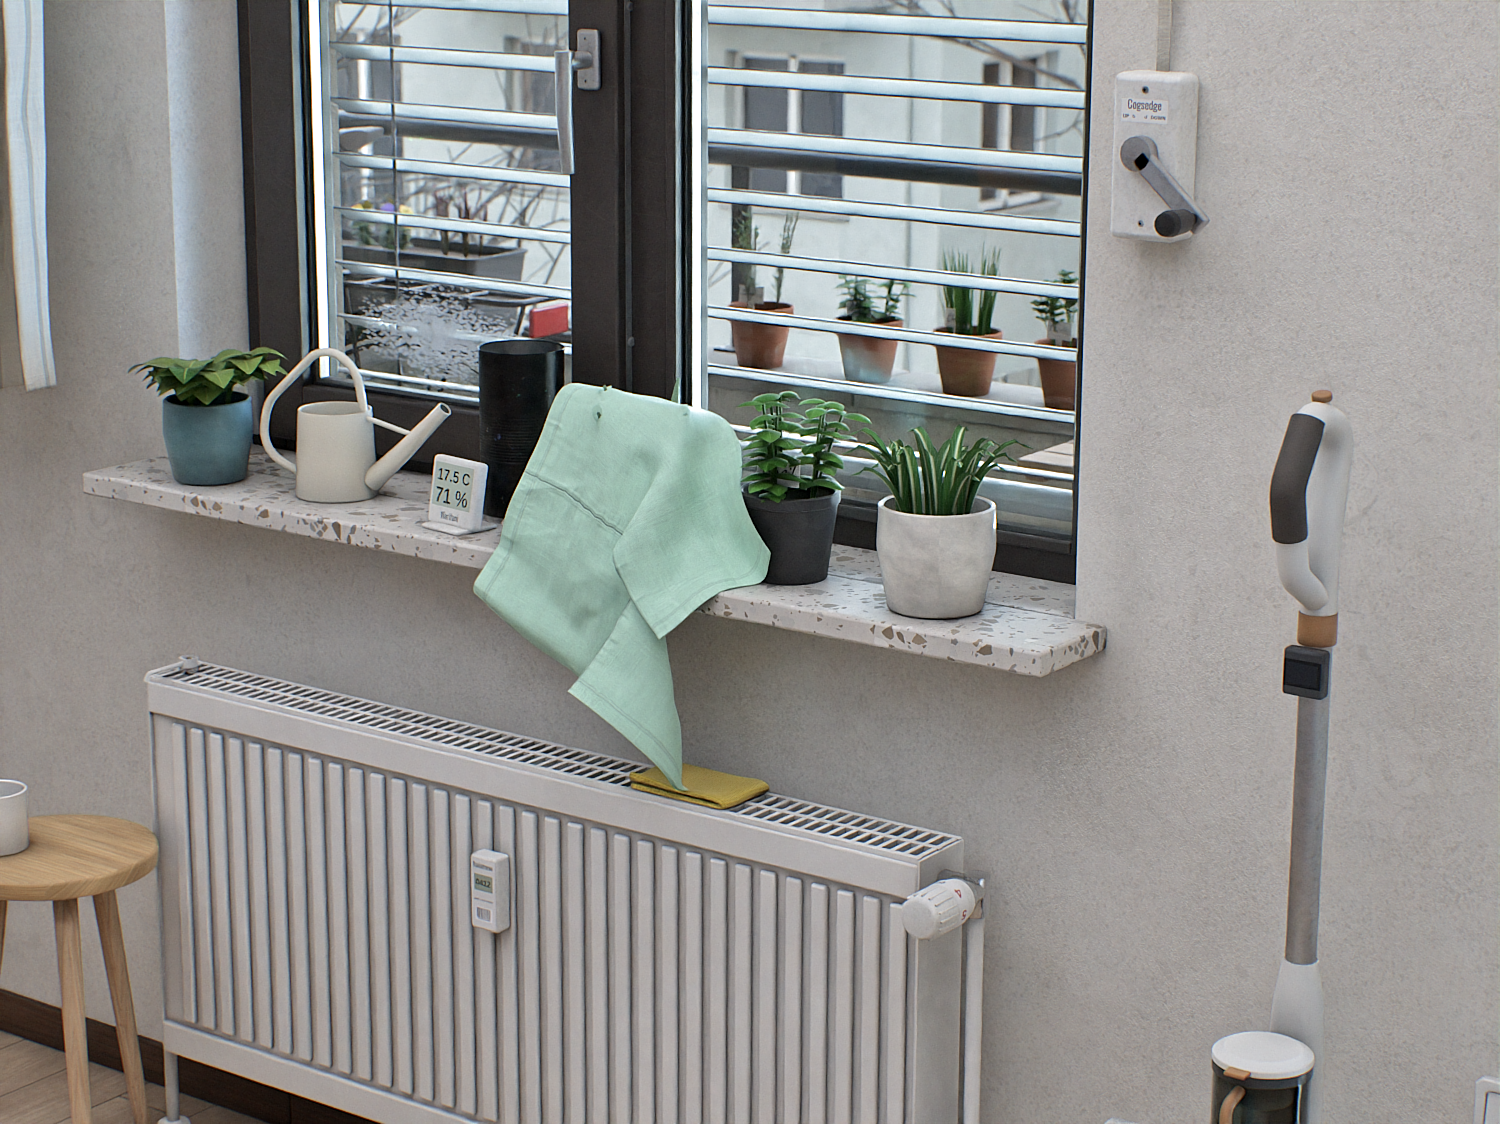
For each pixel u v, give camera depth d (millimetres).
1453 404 2828
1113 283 3015
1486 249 2780
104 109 3815
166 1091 3965
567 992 3467
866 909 3180
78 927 3697
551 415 3354
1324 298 2884
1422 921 2952
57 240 3914
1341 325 2879
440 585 3635
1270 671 2996
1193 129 2915
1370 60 2810
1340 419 2774
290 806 3667
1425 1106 2989
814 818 3253
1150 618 3065
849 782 3330
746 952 3288
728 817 3268
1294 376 2919
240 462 3709
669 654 3446
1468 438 2826
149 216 3805
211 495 3650
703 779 3345
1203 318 2964
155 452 3883
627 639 3249
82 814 4108
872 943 3184
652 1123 3421
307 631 3784
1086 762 3144
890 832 3211
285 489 3684
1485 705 2868
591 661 3255
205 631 3894
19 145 3637
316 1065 3741
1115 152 2934
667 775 3269
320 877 3660
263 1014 3769
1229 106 2903
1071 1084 3235
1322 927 3018
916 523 3072
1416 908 2953
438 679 3667
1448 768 2904
